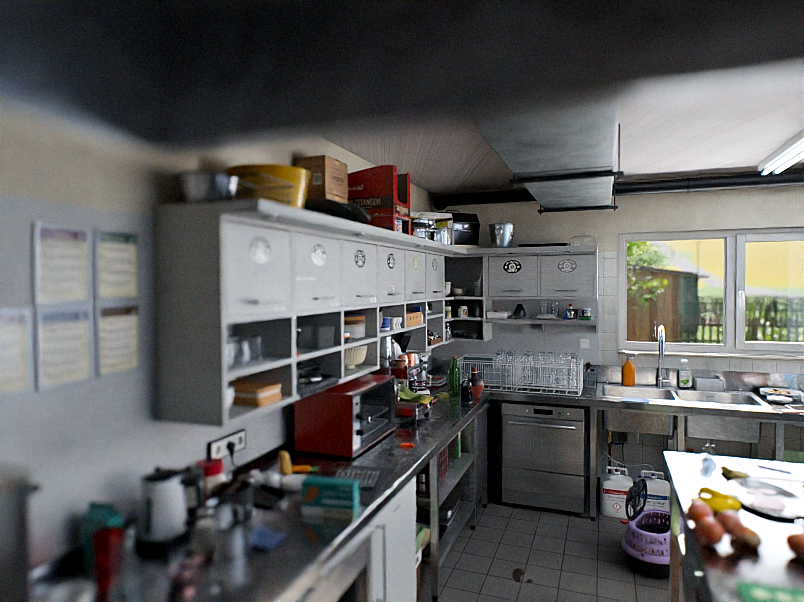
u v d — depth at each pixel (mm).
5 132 1446
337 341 2650
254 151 2469
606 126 2005
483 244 4798
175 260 1885
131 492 1833
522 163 2620
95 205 1701
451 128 2882
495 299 4771
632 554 3169
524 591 3011
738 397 3996
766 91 2352
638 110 2600
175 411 1900
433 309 4326
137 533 1717
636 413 3864
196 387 1864
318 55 830
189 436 2087
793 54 612
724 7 636
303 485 1951
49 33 733
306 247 2329
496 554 3421
